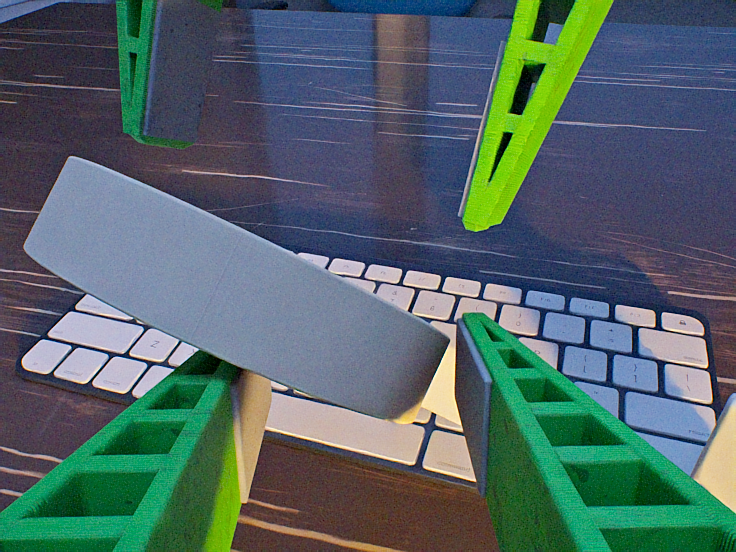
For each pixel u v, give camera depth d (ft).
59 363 0.928
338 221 1.274
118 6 0.400
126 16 0.400
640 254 1.152
